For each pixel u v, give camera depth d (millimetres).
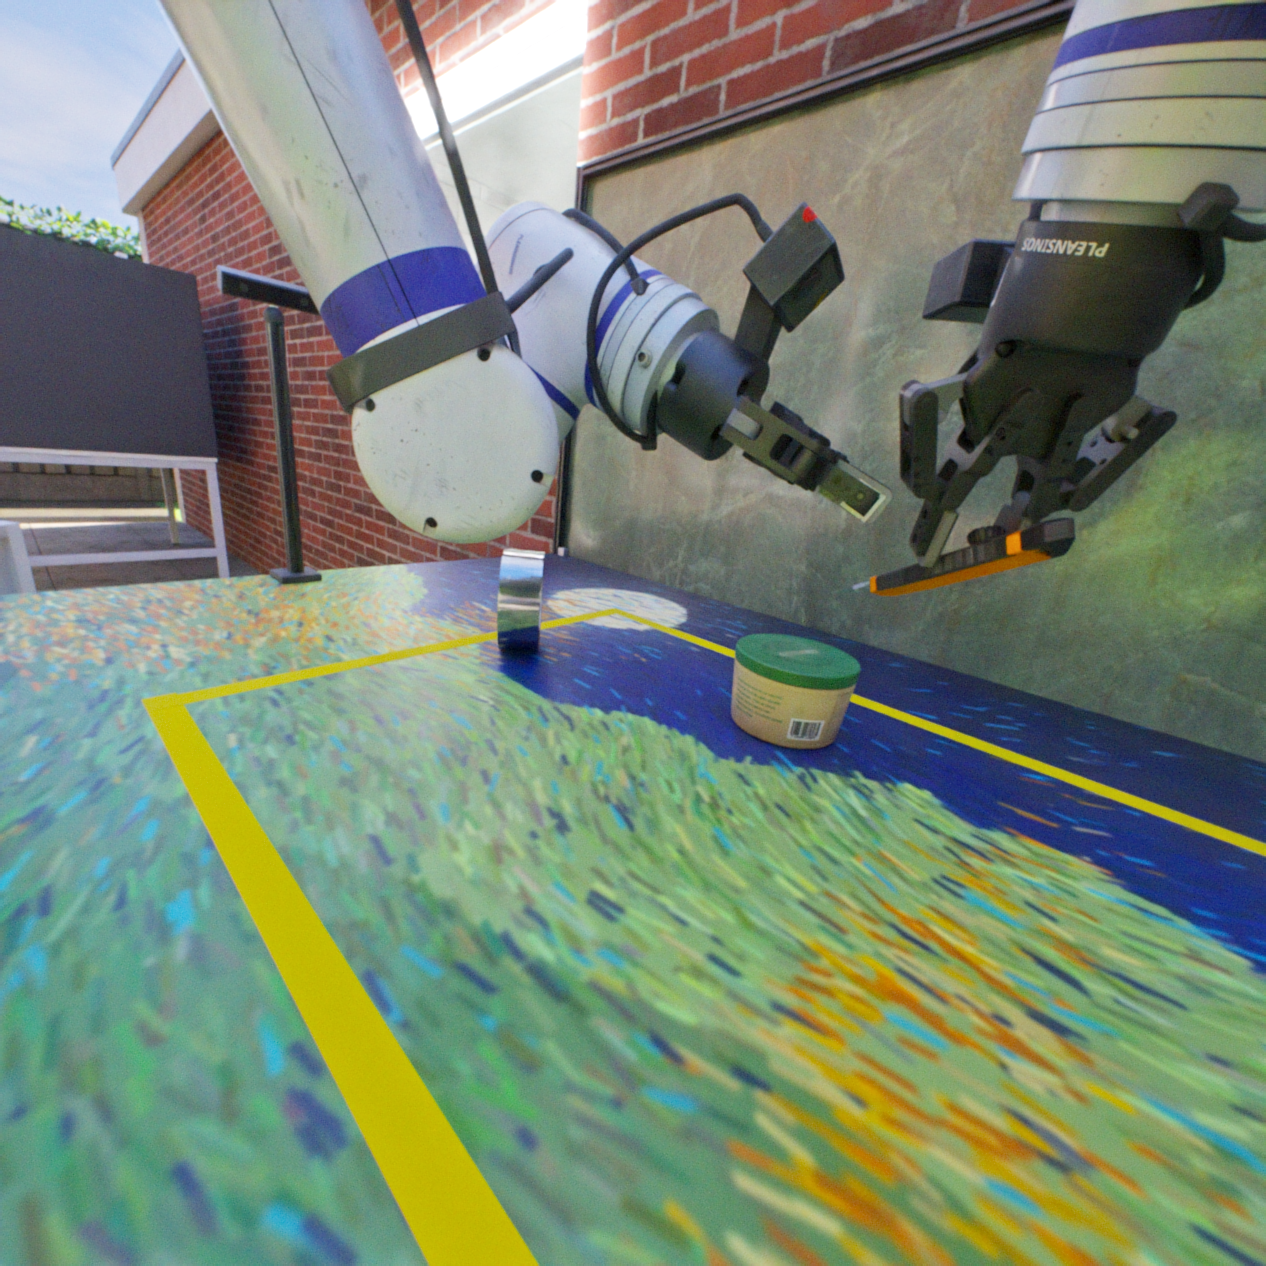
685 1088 234
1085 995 298
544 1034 249
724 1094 233
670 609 965
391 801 392
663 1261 183
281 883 313
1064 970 313
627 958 291
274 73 231
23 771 382
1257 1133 240
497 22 1490
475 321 249
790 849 388
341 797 391
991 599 762
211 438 3169
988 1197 209
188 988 252
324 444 2707
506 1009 258
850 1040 261
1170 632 646
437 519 274
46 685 496
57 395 2684
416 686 572
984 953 318
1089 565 686
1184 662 642
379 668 605
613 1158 208
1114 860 415
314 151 241
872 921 333
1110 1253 197
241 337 3254
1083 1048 269
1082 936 339
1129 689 679
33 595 707
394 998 257
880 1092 240
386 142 250
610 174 1075
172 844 333
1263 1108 251
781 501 946
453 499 272
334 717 495
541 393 267
